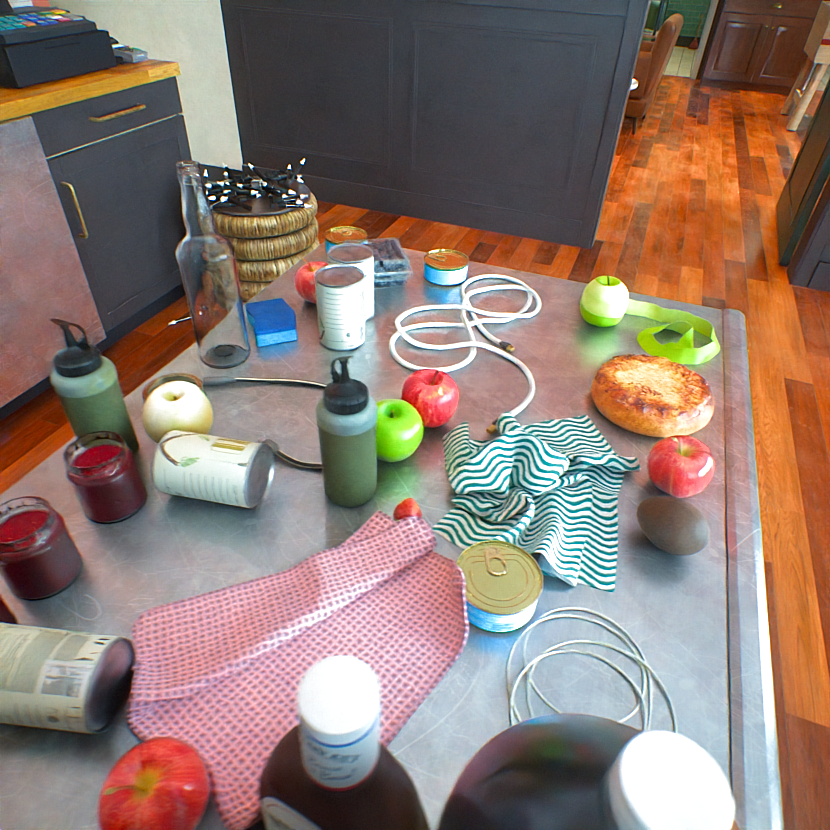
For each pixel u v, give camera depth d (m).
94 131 1.986
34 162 1.791
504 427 0.764
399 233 3.335
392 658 0.558
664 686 0.548
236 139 3.651
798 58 6.343
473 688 0.541
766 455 2.007
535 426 0.825
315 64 3.219
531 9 2.718
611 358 0.898
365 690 0.294
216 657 0.545
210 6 3.241
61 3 3.546
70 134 1.908
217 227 2.306
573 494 0.712
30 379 1.966
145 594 0.605
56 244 1.929
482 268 1.203
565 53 2.778
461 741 0.506
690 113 5.783
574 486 0.729
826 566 1.660
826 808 1.198
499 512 0.692
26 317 1.896
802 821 1.179
